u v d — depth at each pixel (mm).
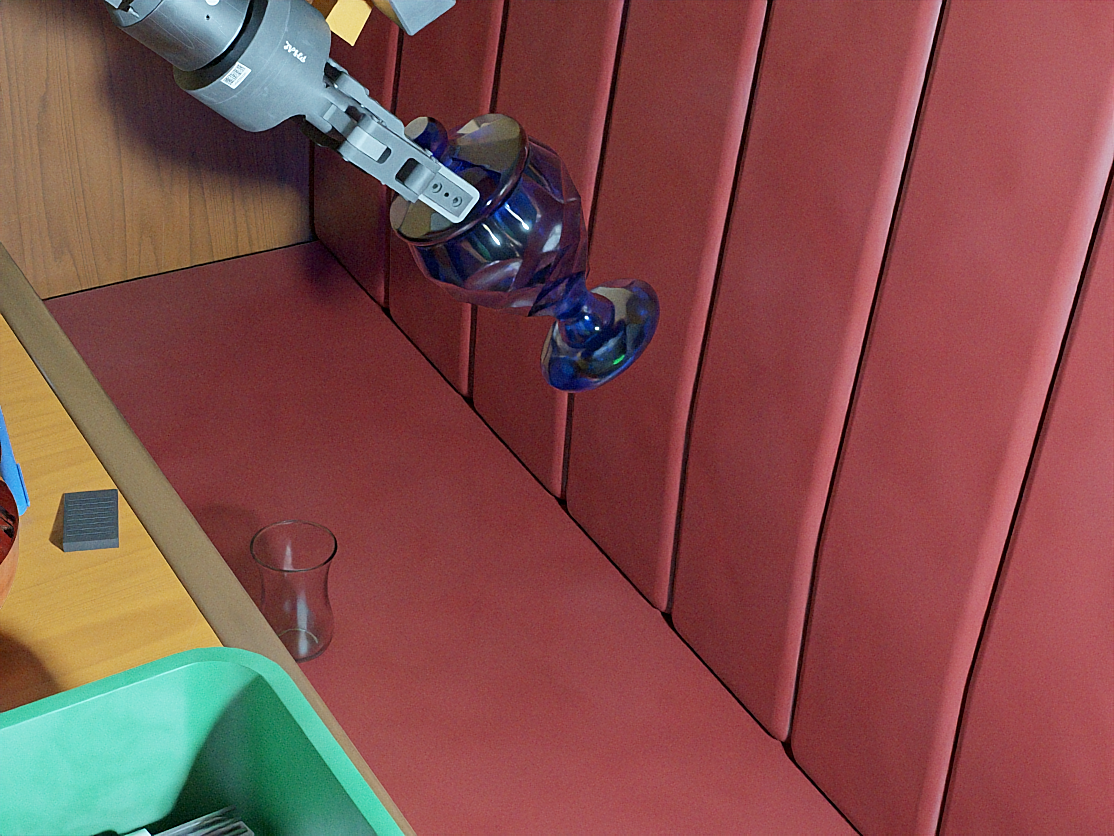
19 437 1312
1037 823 1314
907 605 1381
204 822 1037
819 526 1458
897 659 1401
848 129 1361
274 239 2077
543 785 1520
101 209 1975
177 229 2022
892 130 1327
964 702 1366
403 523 1744
